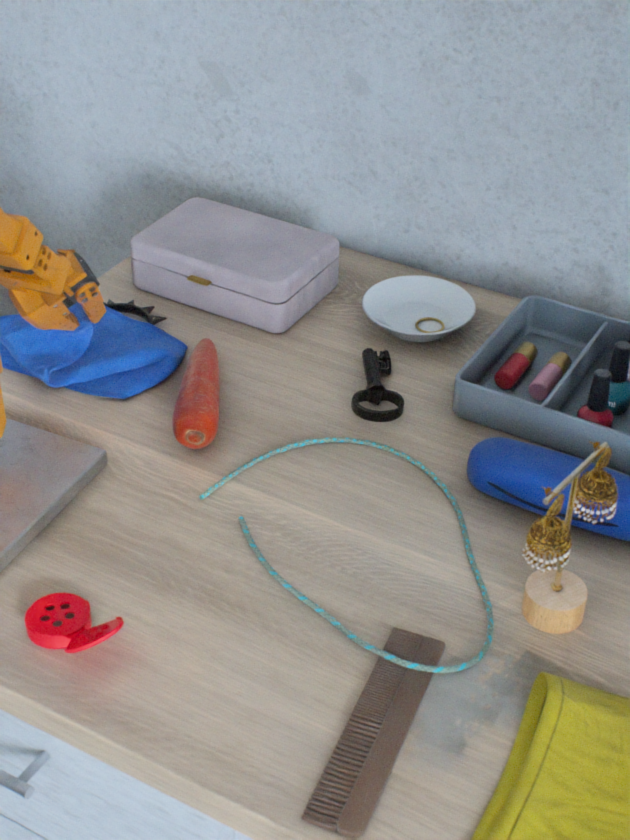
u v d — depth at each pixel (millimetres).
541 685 881
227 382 1171
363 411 1112
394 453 1088
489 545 999
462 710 865
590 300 1279
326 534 1006
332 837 784
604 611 943
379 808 801
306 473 1067
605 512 984
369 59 1265
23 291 1096
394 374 1186
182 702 867
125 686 878
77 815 984
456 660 902
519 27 1169
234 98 1373
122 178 1516
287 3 1279
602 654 909
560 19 1146
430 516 1026
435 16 1206
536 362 1200
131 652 903
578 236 1249
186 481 1056
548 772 821
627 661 904
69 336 1183
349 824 786
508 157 1243
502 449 1033
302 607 941
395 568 976
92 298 1122
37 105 1524
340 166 1349
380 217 1356
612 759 830
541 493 1002
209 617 932
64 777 963
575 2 1131
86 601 924
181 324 1249
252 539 994
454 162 1276
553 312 1223
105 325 1222
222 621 929
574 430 1073
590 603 949
